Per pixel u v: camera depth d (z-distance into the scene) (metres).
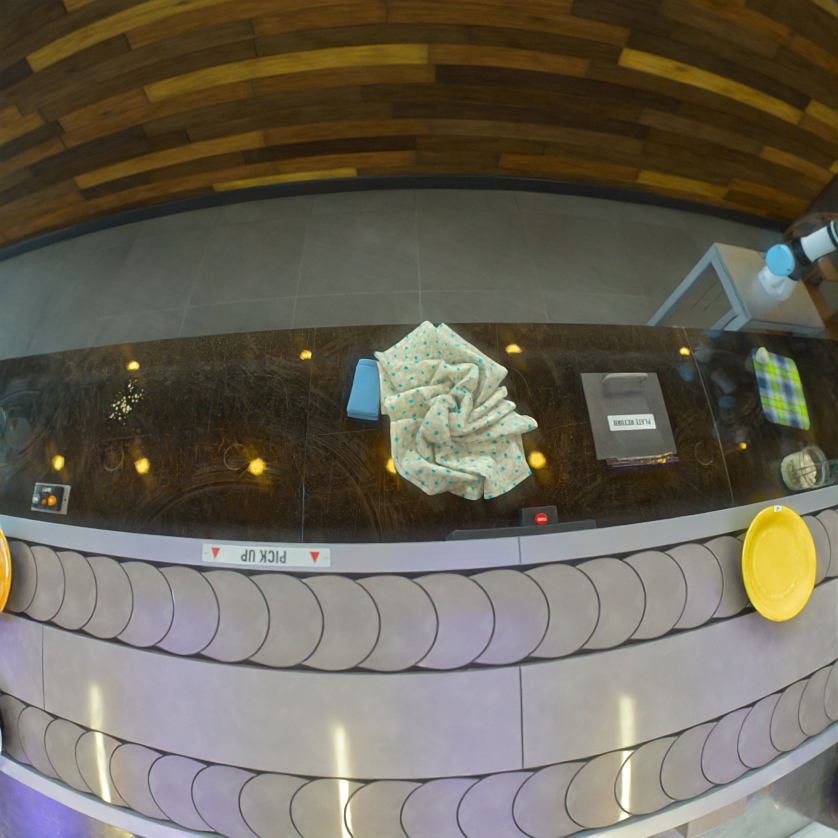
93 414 0.797
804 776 0.345
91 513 0.705
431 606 0.376
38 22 0.805
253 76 1.400
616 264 1.927
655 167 1.888
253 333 0.881
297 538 0.706
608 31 1.200
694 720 0.309
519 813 0.283
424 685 0.341
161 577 0.377
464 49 1.357
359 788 0.299
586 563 0.391
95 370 0.845
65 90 1.174
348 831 0.275
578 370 0.849
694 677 0.330
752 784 0.261
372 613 0.373
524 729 0.320
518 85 1.519
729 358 0.873
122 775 0.275
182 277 1.878
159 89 1.347
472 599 0.379
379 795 0.294
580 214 2.077
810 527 0.393
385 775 0.301
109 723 0.298
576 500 0.737
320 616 0.370
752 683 0.318
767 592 0.348
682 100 1.458
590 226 2.038
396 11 1.185
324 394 0.821
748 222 2.151
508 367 0.849
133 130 1.511
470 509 0.732
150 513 0.713
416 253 1.919
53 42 0.927
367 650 0.358
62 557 0.376
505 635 0.364
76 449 0.762
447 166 1.994
